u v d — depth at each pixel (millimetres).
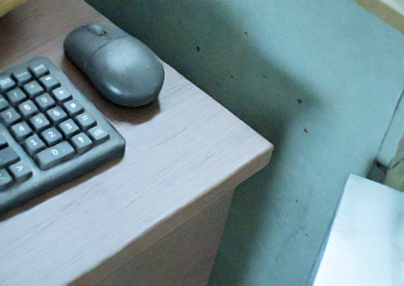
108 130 822
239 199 1134
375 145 951
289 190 1067
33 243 740
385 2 863
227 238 1183
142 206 787
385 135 939
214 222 923
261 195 1103
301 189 1053
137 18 1118
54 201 774
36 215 760
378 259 848
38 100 819
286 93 1005
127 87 846
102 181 799
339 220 874
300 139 1020
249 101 1049
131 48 865
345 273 830
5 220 751
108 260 747
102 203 782
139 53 863
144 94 851
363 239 862
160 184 808
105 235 759
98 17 951
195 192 808
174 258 902
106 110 859
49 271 724
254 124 1059
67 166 785
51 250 739
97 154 801
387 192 910
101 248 749
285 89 1003
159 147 838
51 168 780
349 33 912
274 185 1080
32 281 715
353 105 948
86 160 794
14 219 753
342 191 918
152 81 855
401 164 984
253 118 1056
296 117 1010
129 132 845
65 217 764
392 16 863
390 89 907
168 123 861
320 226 1057
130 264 834
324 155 1006
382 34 885
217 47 1047
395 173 987
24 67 851
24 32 916
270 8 968
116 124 849
